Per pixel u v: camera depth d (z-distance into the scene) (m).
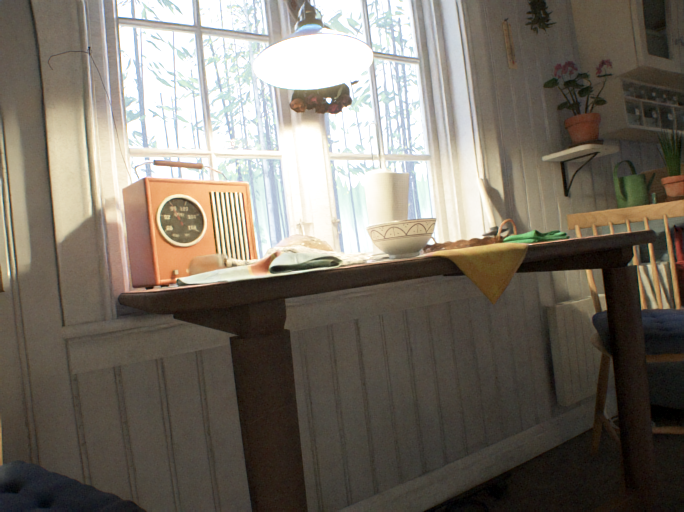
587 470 1.477
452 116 1.671
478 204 1.606
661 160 2.264
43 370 0.933
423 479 1.387
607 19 1.834
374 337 1.342
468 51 1.593
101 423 0.981
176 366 1.066
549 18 1.875
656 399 1.782
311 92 1.286
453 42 1.633
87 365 0.961
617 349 0.976
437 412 1.440
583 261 1.034
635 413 0.953
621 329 0.964
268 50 1.014
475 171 1.604
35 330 0.931
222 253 1.079
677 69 1.876
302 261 0.636
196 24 1.281
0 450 0.738
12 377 0.905
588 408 1.805
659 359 1.160
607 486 1.363
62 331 0.927
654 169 2.017
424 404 1.417
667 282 1.665
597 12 1.866
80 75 0.990
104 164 1.092
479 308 1.562
